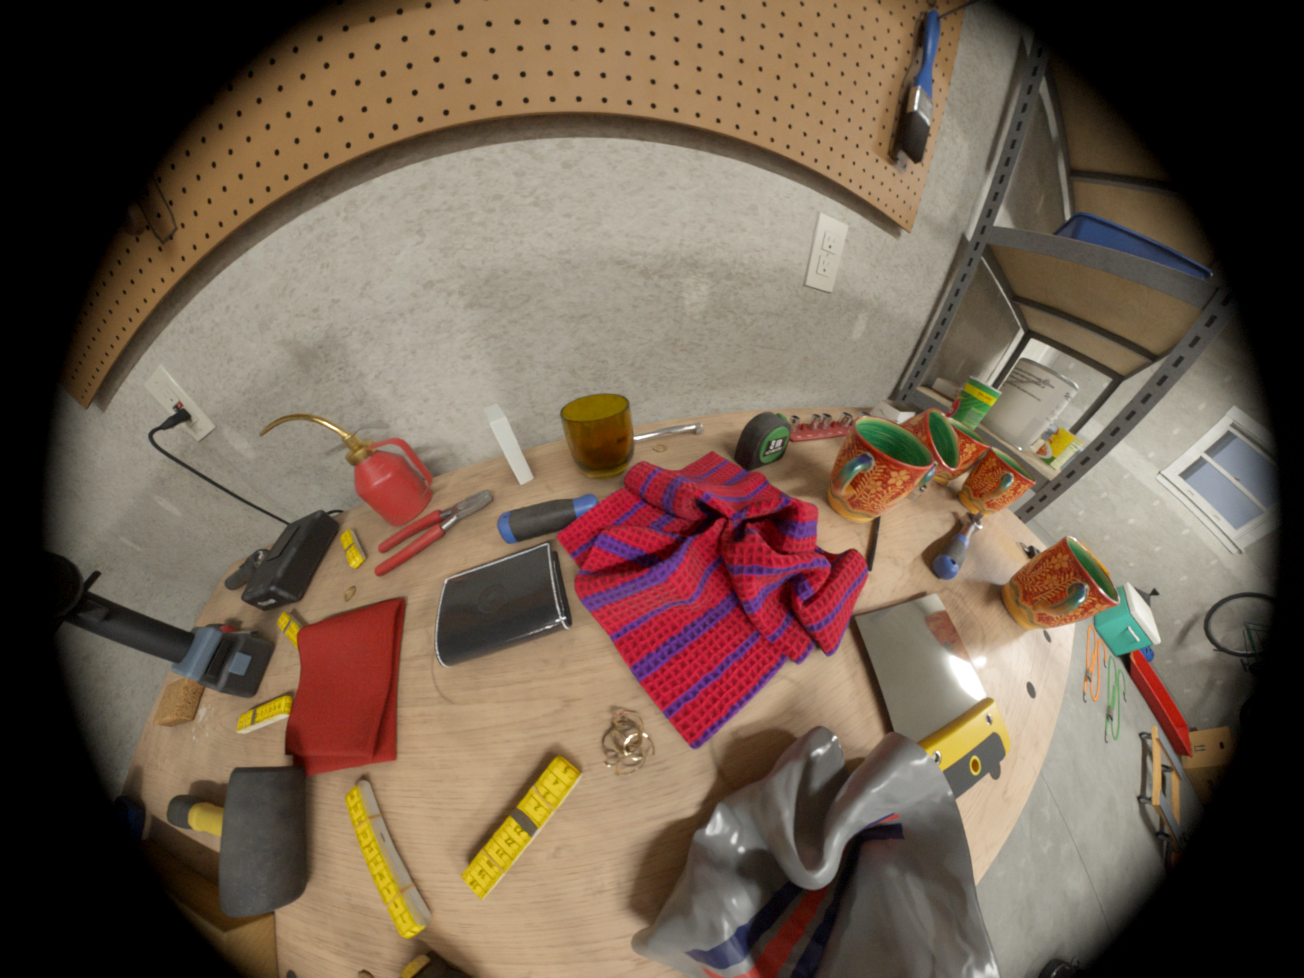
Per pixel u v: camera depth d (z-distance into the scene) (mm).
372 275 115
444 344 209
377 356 175
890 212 162
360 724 87
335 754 67
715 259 231
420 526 222
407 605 168
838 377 441
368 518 245
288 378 121
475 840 67
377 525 236
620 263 213
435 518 228
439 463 318
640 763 111
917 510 249
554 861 68
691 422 377
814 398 472
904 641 139
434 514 228
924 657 128
